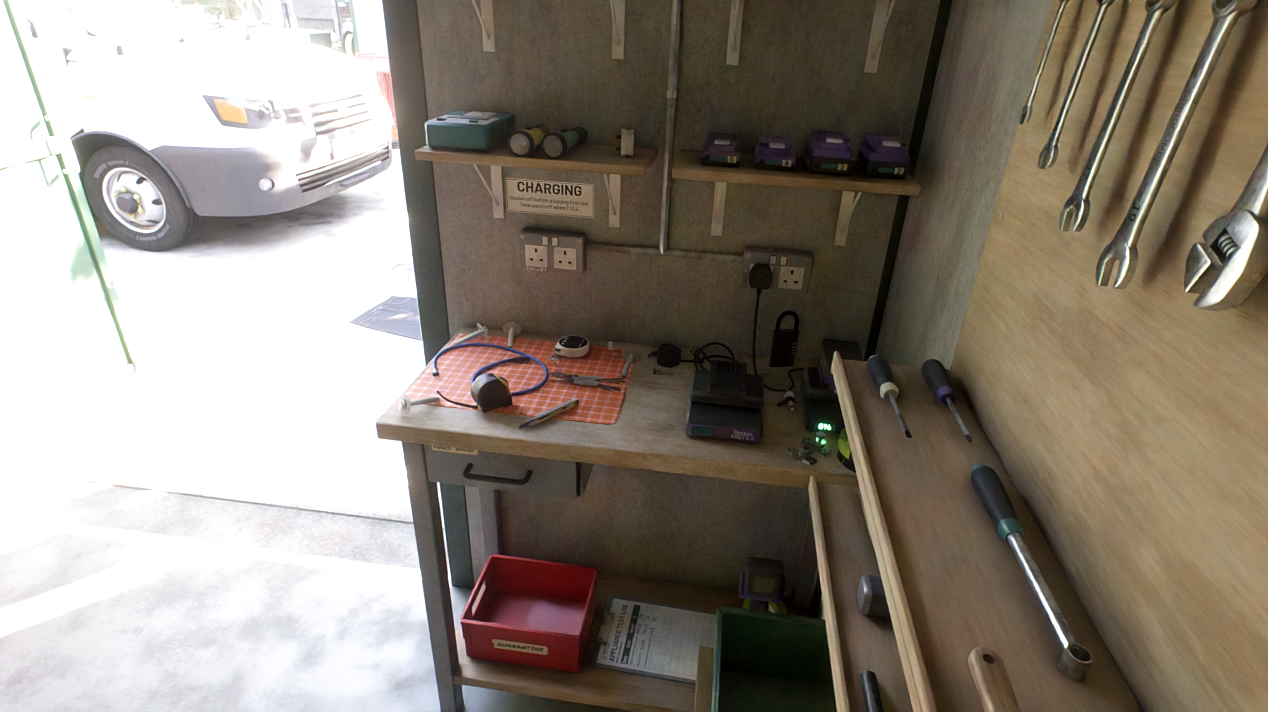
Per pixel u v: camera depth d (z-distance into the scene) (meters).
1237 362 0.453
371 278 4.331
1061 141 0.727
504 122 1.344
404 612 1.988
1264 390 0.429
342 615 1.968
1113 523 0.571
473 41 1.368
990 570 0.635
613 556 1.940
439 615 1.535
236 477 2.508
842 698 0.752
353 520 2.330
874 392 0.928
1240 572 0.434
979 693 0.482
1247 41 0.473
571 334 1.637
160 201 4.459
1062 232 0.705
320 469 2.572
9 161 2.403
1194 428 0.487
